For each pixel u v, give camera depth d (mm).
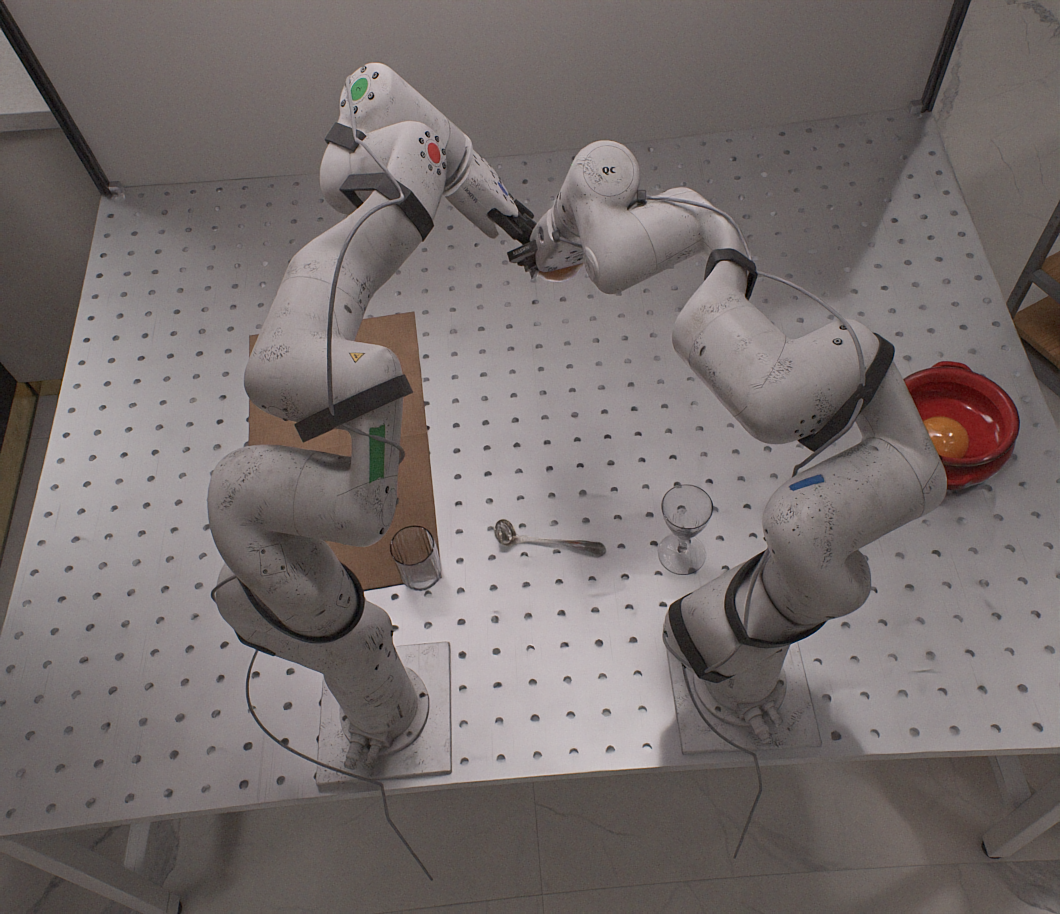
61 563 1664
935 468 950
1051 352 2559
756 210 1960
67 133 1979
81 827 1456
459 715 1481
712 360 973
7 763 1501
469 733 1466
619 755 1435
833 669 1479
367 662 1215
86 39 1846
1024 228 2854
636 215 1093
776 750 1425
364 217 930
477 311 1881
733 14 1867
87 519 1703
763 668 1296
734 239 1053
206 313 1923
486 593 1578
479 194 1211
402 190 1018
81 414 1818
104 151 2040
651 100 2003
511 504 1659
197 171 2087
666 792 2131
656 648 1512
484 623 1552
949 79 3181
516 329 1852
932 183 1958
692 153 2053
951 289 1824
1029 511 1589
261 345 972
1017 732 1420
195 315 1922
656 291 1874
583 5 1831
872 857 2047
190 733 1499
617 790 2139
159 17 1815
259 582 1018
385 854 2110
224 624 1585
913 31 1928
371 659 1217
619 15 1851
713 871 2050
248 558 1006
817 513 927
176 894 2107
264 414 1786
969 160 3002
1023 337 2608
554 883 2058
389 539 1636
